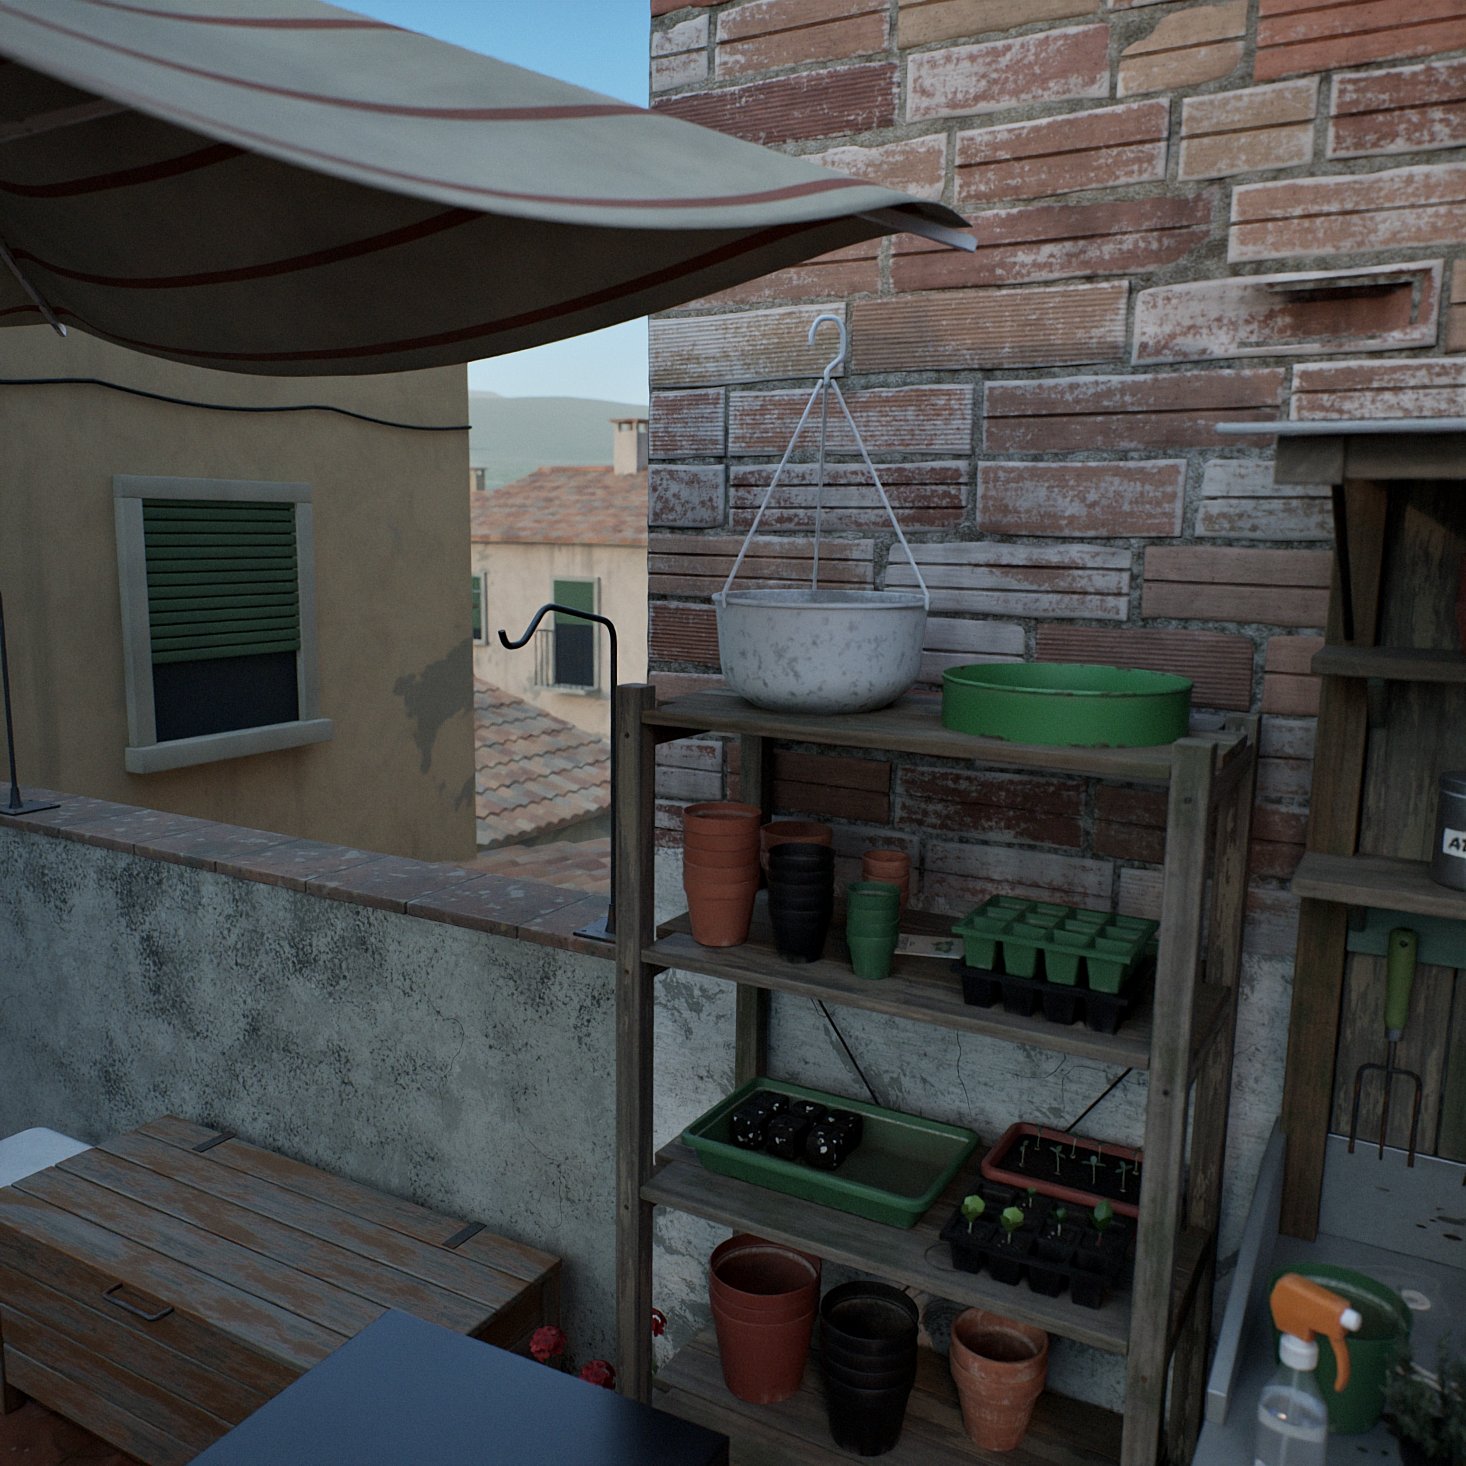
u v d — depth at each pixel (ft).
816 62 6.108
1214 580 5.526
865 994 5.193
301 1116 9.020
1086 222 5.592
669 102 6.510
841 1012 6.719
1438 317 5.000
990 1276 5.227
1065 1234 5.280
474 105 3.638
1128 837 5.859
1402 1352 3.893
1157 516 5.602
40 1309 8.044
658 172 3.798
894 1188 5.901
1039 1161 5.873
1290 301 5.351
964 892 6.290
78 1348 7.886
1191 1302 5.348
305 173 4.755
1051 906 5.339
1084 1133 6.140
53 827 10.008
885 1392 5.760
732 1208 5.713
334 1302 7.233
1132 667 5.748
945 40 5.786
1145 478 5.602
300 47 3.505
